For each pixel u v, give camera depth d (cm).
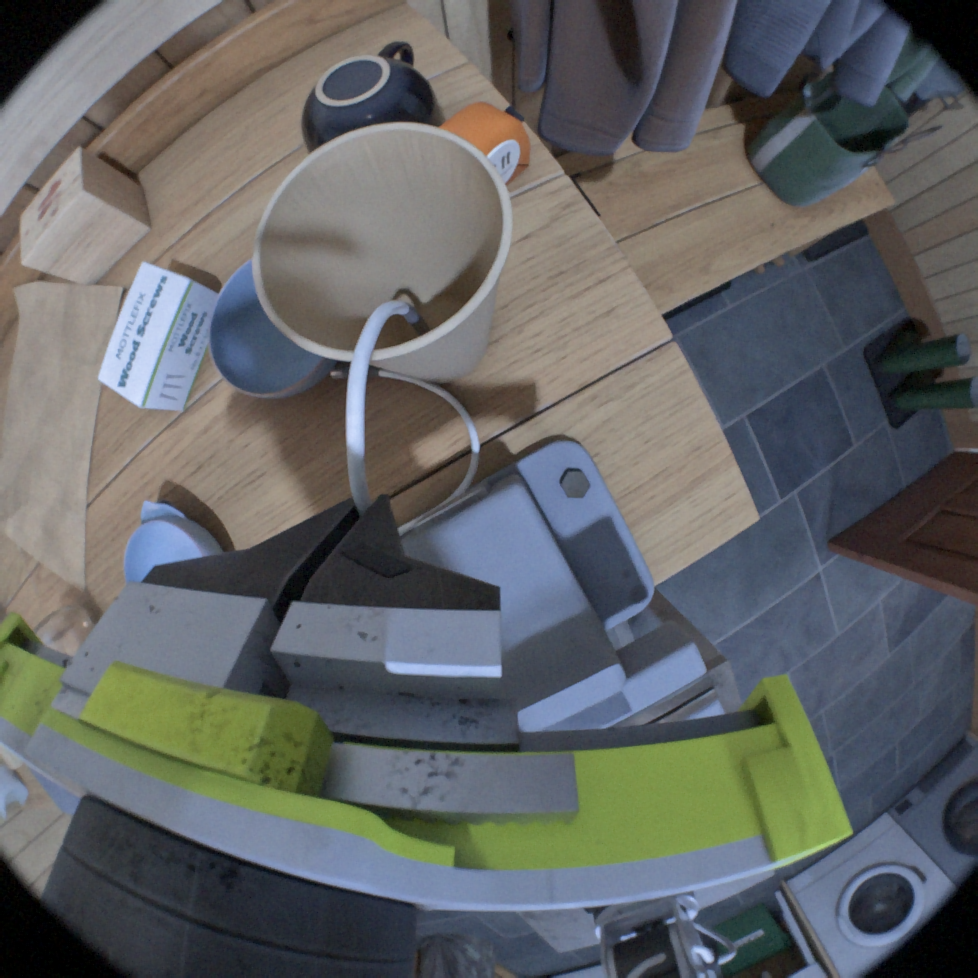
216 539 29.0
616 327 26.7
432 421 27.7
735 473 27.2
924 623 117.3
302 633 6.4
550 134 35.6
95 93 15.5
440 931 138.4
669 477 27.4
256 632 6.5
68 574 29.9
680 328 112.6
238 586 7.5
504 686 18.3
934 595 116.2
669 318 110.2
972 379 74.1
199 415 28.2
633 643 18.1
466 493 22.8
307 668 6.2
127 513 29.2
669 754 5.5
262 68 24.4
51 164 19.3
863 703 121.1
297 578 8.2
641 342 26.7
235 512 28.7
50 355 28.2
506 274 26.6
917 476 112.7
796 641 119.5
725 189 65.5
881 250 103.9
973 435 97.6
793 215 65.2
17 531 30.0
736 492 27.4
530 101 50.0
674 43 21.8
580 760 5.6
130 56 14.8
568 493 25.5
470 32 33.0
